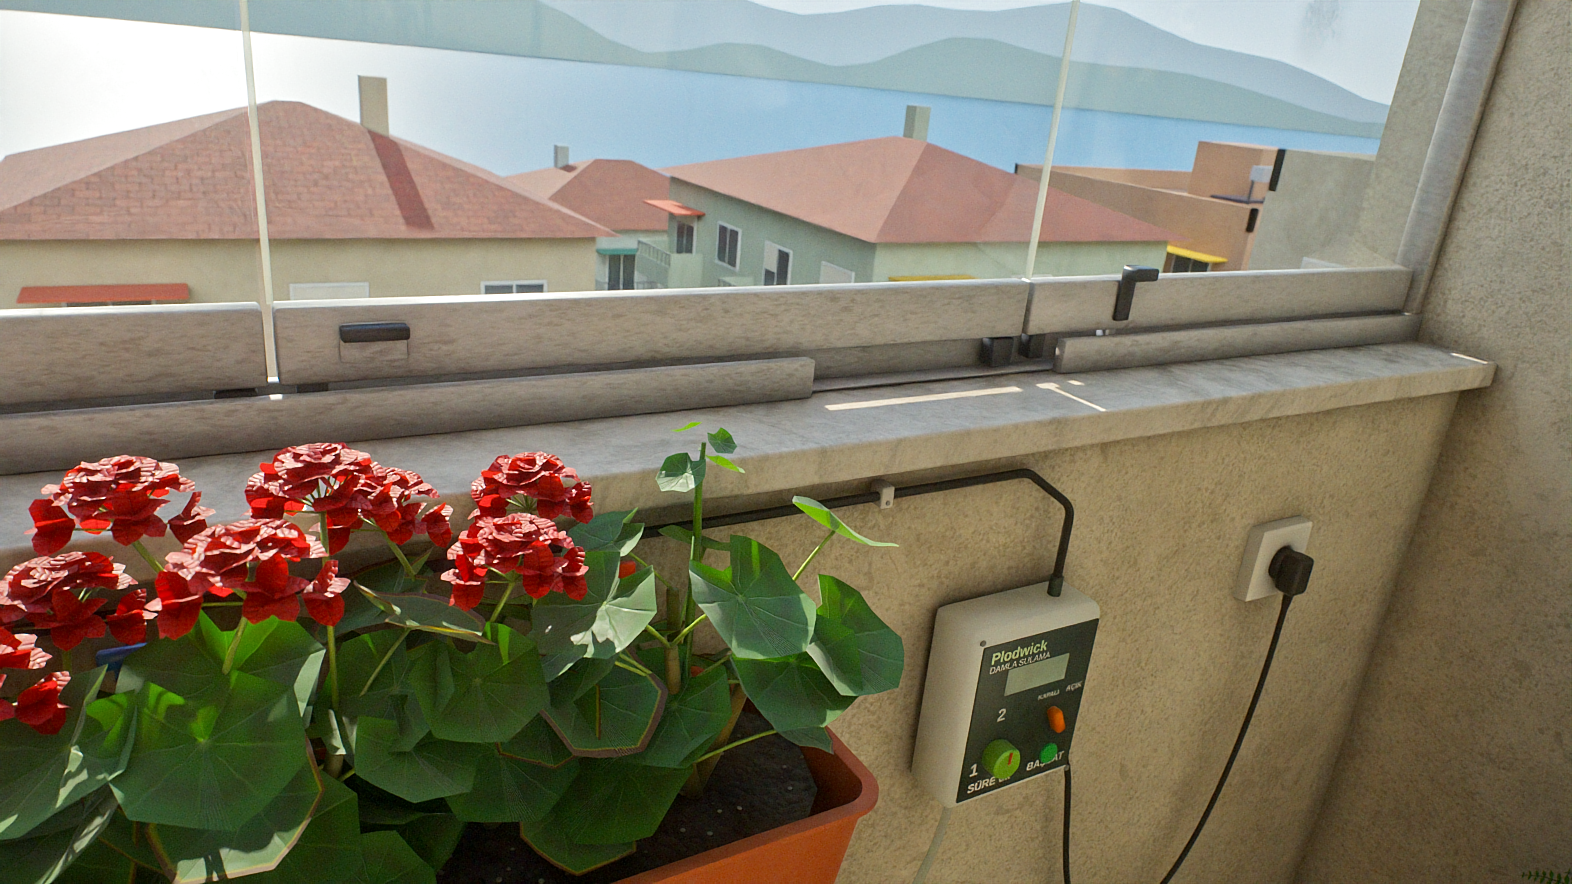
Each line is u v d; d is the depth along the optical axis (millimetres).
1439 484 1243
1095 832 1142
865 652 566
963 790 881
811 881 617
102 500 424
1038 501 898
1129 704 1086
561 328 704
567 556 499
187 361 596
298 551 401
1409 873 1324
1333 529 1174
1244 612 1139
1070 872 1145
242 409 607
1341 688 1328
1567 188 1098
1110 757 1103
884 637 580
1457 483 1225
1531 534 1162
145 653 461
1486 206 1168
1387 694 1325
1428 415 1193
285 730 410
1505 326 1163
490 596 659
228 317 598
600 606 506
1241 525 1074
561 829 543
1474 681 1231
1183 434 969
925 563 853
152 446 590
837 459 726
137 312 578
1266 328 1087
